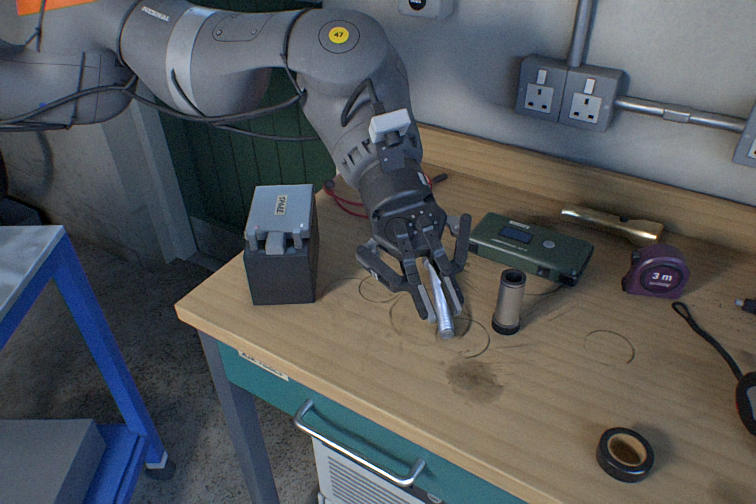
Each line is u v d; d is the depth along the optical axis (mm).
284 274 759
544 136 971
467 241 595
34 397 1668
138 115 1788
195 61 666
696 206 865
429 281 829
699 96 811
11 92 723
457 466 665
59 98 753
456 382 685
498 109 990
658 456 604
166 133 1864
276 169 1684
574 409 652
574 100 867
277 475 1460
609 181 918
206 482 1449
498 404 659
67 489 1126
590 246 836
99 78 757
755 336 733
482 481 654
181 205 2045
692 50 784
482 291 810
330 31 601
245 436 995
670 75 816
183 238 2105
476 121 1026
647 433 626
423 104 1067
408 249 585
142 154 1886
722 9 741
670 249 762
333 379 693
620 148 912
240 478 1455
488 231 864
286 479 1451
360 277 839
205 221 2031
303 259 744
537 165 971
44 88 740
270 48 617
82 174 1970
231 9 1437
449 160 1064
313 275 786
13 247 940
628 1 794
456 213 962
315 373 701
